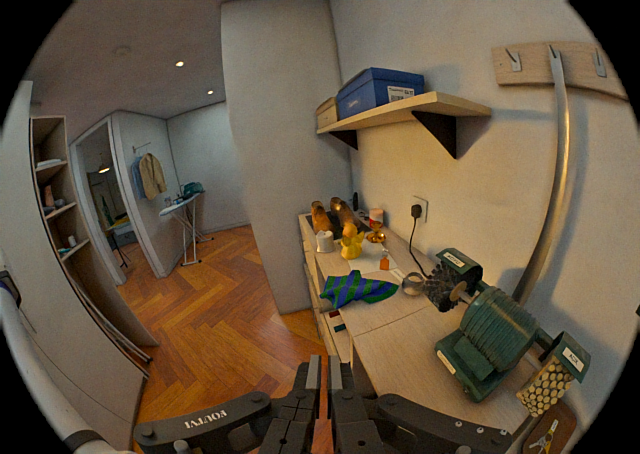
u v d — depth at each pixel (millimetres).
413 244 745
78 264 708
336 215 1136
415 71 461
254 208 1180
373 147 887
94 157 2434
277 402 62
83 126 953
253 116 968
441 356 298
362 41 645
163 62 950
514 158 268
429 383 270
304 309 1612
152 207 2133
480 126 331
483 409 171
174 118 2553
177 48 862
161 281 2117
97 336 548
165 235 2395
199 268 2381
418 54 412
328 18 788
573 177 136
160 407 664
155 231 2142
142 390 728
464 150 406
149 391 748
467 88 319
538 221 237
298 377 83
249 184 1116
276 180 1150
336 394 64
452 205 501
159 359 1046
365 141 948
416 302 480
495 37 167
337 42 862
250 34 743
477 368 224
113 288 880
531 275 239
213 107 2709
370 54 638
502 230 340
